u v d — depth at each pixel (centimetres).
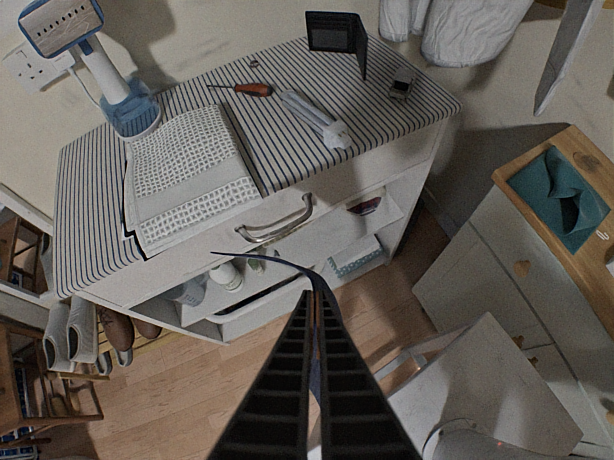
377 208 87.4
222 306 78.2
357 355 8.7
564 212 40.4
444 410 38.8
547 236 40.1
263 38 60.9
